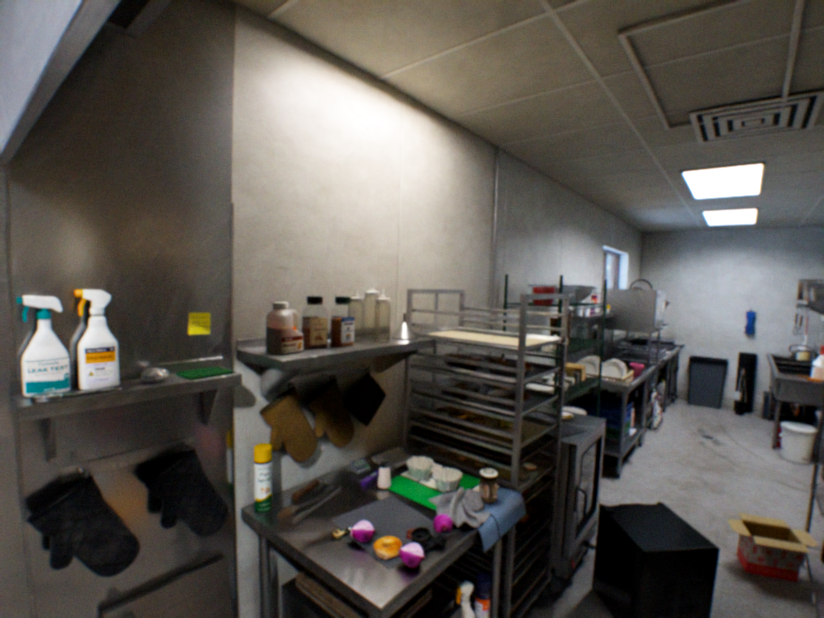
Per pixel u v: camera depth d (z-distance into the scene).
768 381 6.055
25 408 0.984
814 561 2.626
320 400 1.808
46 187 1.099
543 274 3.806
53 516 1.094
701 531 3.008
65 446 1.171
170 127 1.335
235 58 1.484
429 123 2.380
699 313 6.605
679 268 6.763
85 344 1.141
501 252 3.151
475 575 2.013
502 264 3.176
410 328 2.026
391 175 2.166
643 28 1.504
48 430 1.082
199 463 1.414
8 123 0.796
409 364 2.227
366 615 1.459
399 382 2.329
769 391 6.006
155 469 1.369
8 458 1.070
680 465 4.188
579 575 2.534
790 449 4.278
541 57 1.785
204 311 1.468
